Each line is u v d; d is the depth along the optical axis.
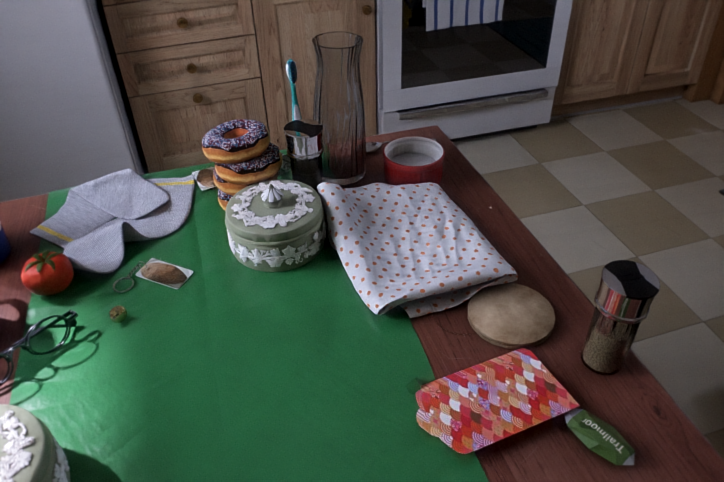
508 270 0.659
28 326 0.652
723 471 0.492
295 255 0.702
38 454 0.457
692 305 1.682
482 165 2.318
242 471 0.507
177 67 1.942
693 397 1.433
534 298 0.653
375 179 0.872
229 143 0.735
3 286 0.708
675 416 0.538
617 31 2.358
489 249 0.695
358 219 0.741
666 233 1.950
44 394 0.577
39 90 1.695
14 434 0.468
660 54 2.493
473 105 2.278
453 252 0.698
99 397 0.573
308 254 0.715
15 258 0.751
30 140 1.775
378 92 2.206
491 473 0.501
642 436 0.523
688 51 2.529
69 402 0.569
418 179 0.823
